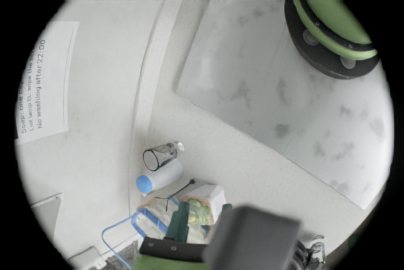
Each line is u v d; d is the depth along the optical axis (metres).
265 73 0.261
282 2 0.209
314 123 0.235
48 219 0.193
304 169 0.257
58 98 0.209
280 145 0.273
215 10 0.275
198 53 0.315
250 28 0.253
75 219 0.322
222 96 0.309
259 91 0.273
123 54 0.294
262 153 0.304
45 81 0.172
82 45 0.208
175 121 0.392
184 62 0.349
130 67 0.326
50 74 0.176
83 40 0.204
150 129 0.442
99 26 0.215
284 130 0.265
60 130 0.235
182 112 0.377
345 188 0.215
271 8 0.223
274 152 0.292
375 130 0.170
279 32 0.230
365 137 0.185
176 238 0.129
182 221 0.155
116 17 0.232
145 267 0.081
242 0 0.243
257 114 0.284
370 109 0.171
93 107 0.290
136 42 0.305
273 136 0.276
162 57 0.369
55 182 0.249
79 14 0.166
